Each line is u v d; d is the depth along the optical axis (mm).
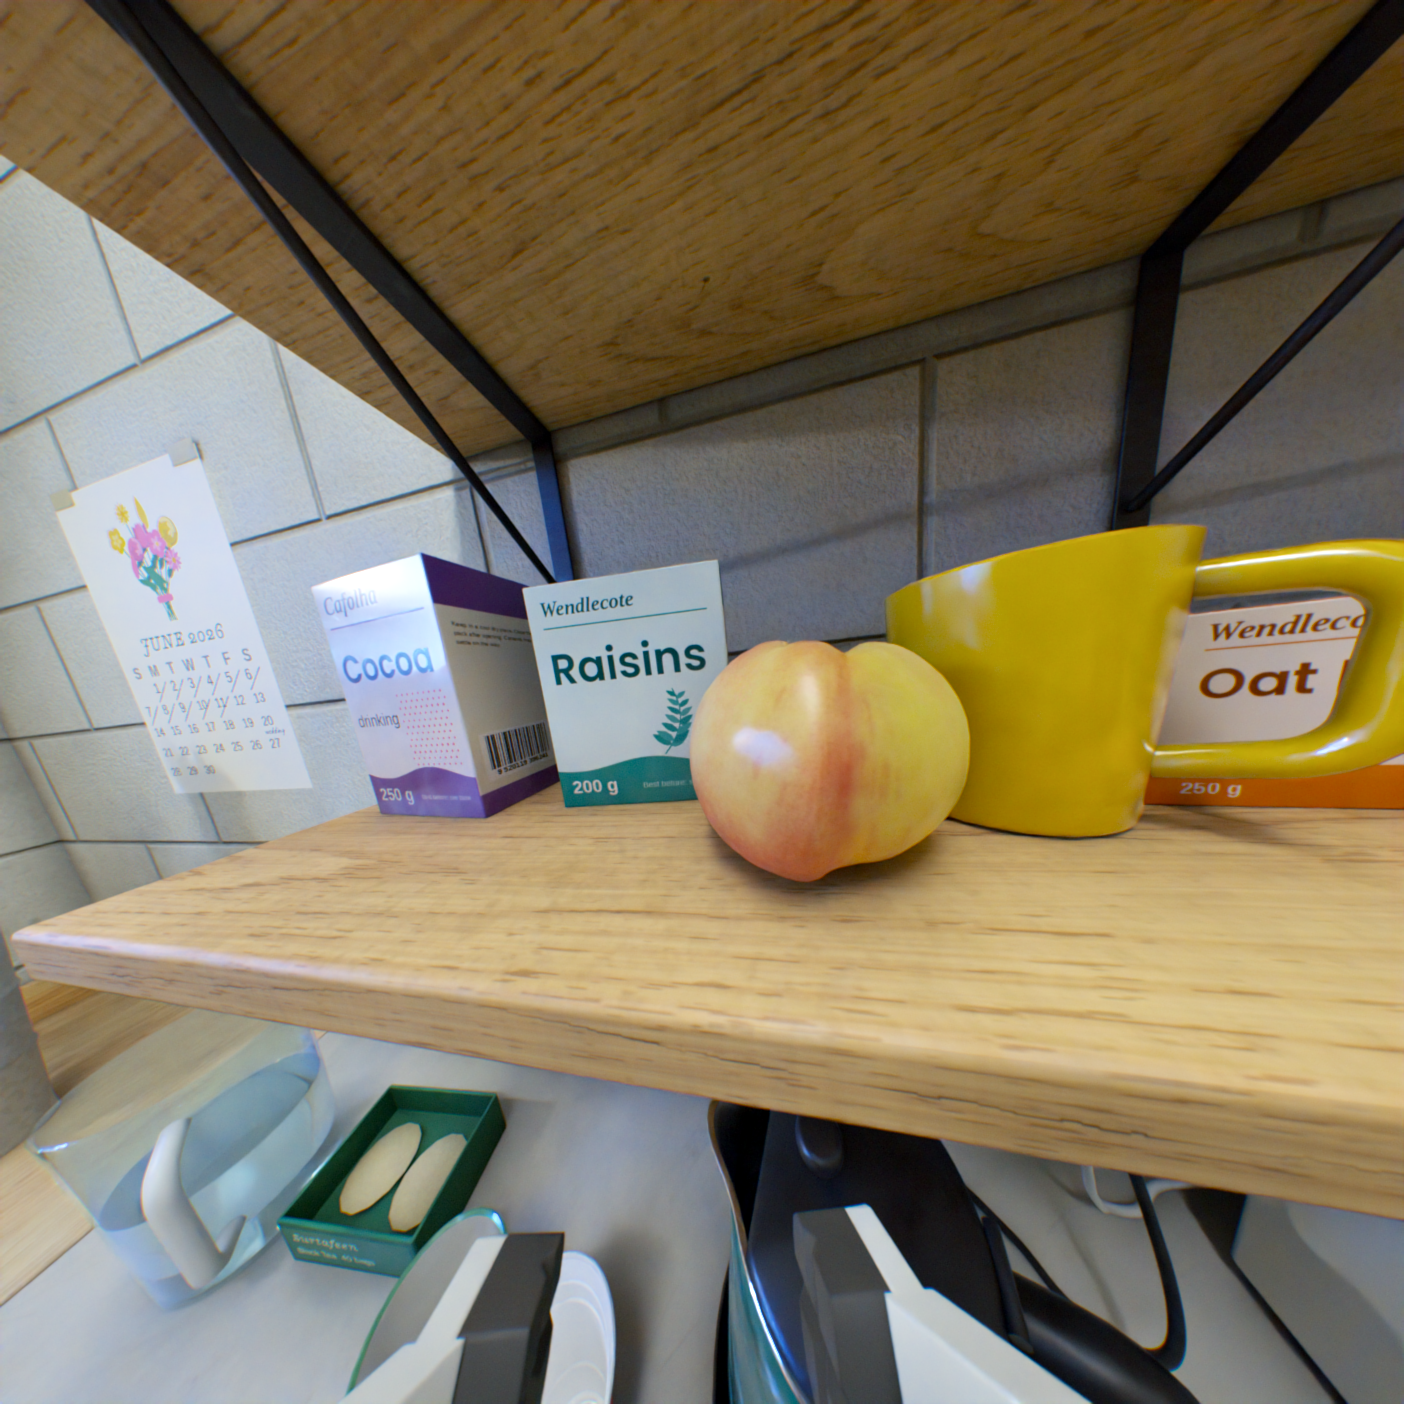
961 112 130
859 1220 54
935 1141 165
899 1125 54
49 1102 395
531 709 200
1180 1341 171
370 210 139
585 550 287
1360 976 54
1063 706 90
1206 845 90
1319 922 64
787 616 265
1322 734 76
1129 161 149
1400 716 68
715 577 141
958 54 117
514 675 189
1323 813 99
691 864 107
